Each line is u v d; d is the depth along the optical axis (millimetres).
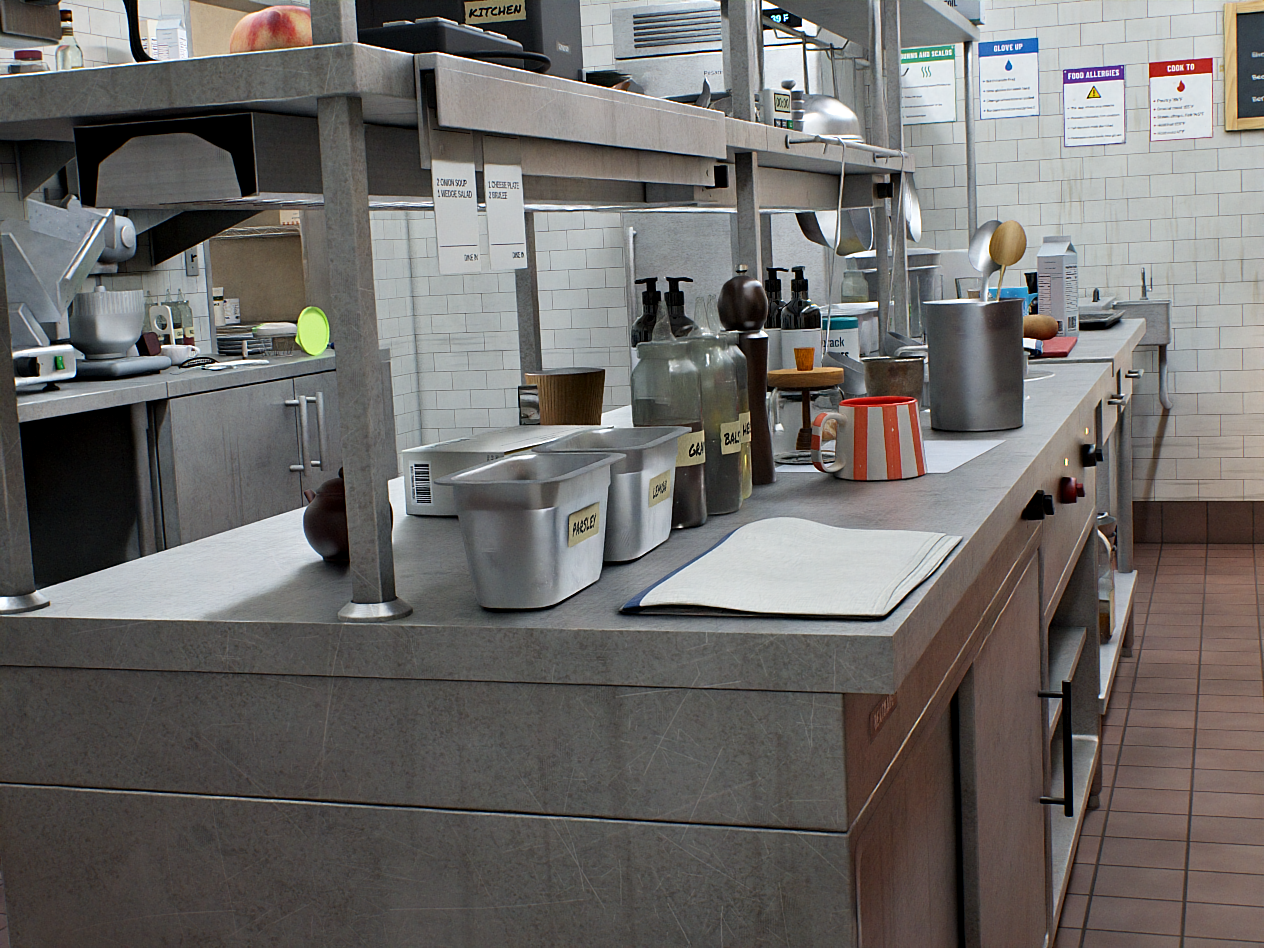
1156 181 6327
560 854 1269
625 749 1242
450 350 7306
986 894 1890
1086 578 3404
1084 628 3402
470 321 7259
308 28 1570
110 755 1384
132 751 1377
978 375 2306
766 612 1239
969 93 4773
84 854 1405
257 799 1347
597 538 1383
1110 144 6358
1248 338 6299
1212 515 6420
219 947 1376
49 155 4911
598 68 6938
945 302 2414
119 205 1371
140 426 4258
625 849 1252
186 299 5740
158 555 1653
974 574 1539
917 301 4375
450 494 1791
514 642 1254
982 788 1867
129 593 1464
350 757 1315
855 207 3303
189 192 1349
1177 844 3351
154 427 4330
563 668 1244
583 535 1349
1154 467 6463
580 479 1333
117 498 4389
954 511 1669
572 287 7096
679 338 2483
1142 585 5758
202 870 1371
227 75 1266
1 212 4878
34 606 1410
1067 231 6449
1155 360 6411
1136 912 3031
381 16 1652
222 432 4530
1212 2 6187
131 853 1390
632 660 1227
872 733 1275
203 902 1375
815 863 1208
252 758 1342
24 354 4023
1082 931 2962
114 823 1392
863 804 1245
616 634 1228
